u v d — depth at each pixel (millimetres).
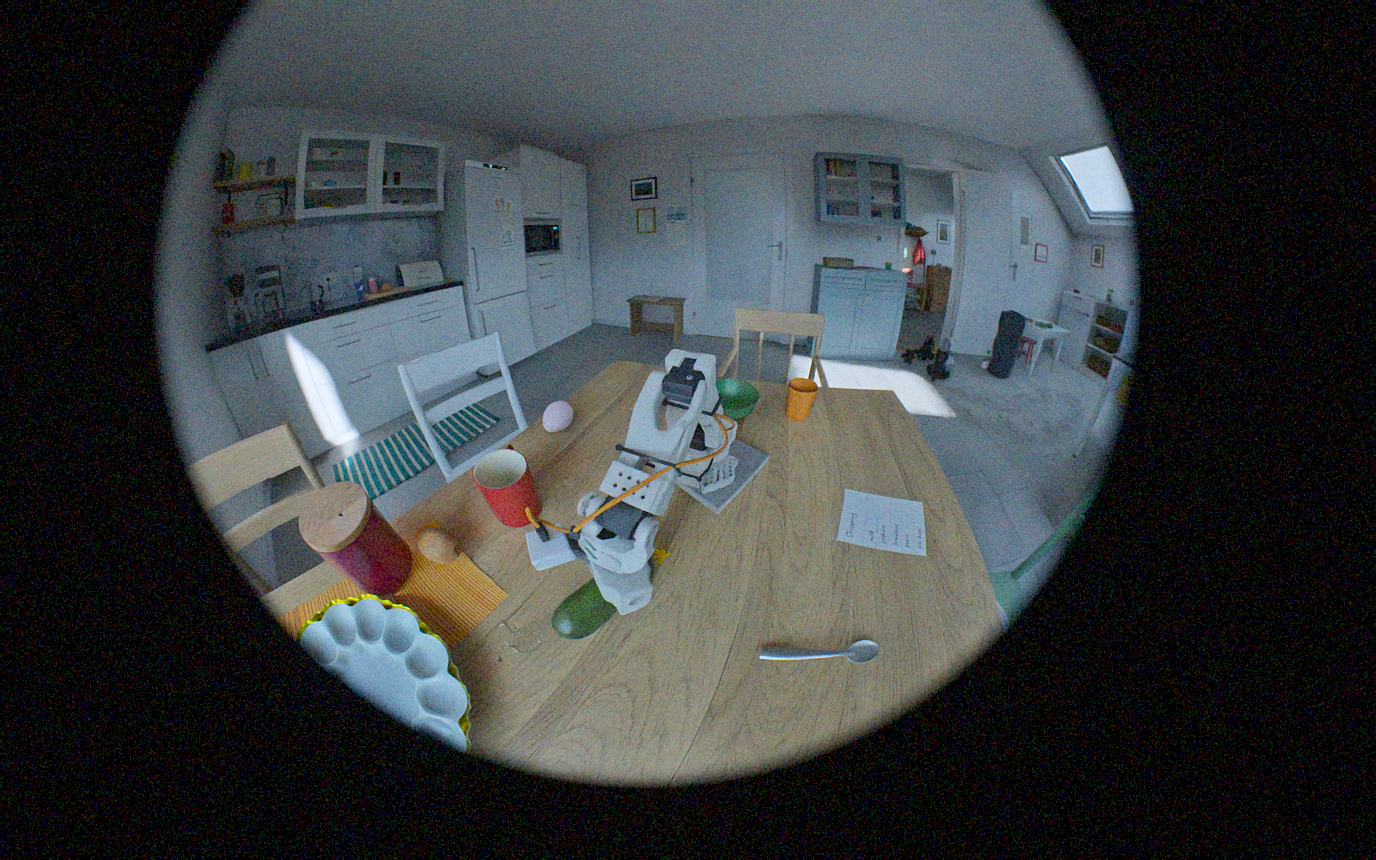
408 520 215
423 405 1527
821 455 375
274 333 547
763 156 2402
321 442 716
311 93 579
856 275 1948
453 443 1215
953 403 1083
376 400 1154
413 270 1657
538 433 488
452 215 1823
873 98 1445
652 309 3281
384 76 894
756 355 2450
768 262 2623
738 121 2418
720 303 2911
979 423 789
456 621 103
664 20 1054
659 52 1379
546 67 1431
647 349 2743
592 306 3520
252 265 520
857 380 1744
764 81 1638
